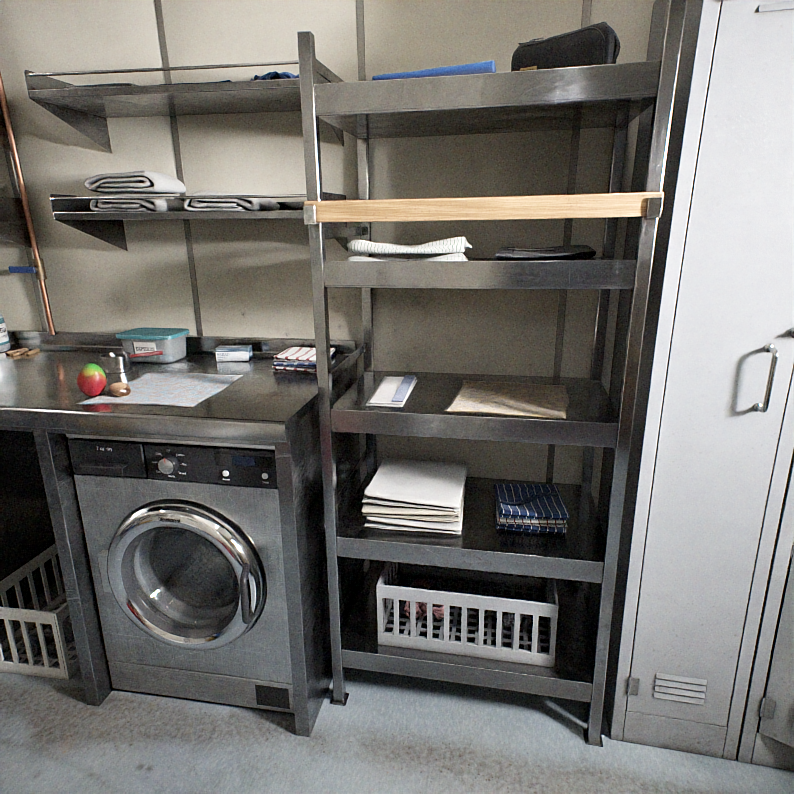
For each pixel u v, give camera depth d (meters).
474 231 1.727
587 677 1.579
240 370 1.767
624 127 1.546
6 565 2.078
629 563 1.424
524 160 1.646
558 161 1.630
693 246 1.193
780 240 1.162
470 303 1.791
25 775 1.520
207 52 1.727
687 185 1.164
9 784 1.499
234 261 1.899
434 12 1.584
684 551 1.388
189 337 1.985
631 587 1.441
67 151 1.899
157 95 1.508
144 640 1.677
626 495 1.480
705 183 1.157
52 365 1.857
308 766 1.516
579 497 1.800
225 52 1.717
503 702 1.702
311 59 1.211
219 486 1.475
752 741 1.501
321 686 1.684
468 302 1.791
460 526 1.596
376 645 1.701
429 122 1.428
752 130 1.119
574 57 1.205
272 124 1.750
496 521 1.648
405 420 1.408
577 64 1.205
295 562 1.438
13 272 1.987
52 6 1.776
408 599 1.638
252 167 1.798
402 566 2.022
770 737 1.488
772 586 1.372
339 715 1.665
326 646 1.714
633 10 1.500
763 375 1.241
